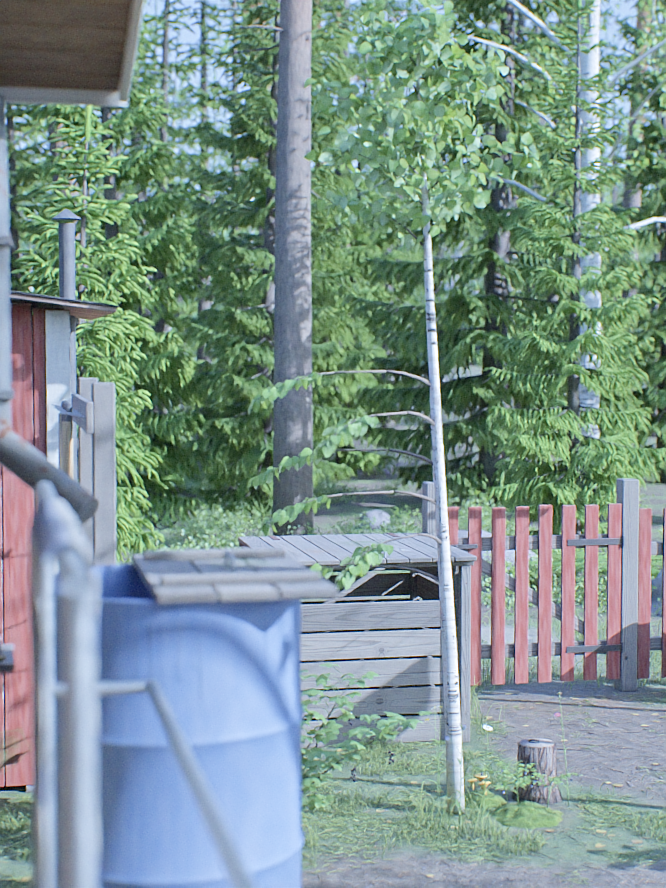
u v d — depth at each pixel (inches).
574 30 703.27
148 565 141.70
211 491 664.32
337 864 217.49
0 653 151.34
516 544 319.85
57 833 131.57
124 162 651.34
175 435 663.05
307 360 576.22
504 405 739.03
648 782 258.74
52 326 248.31
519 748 248.32
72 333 294.15
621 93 868.26
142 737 126.99
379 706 282.87
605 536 324.60
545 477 544.69
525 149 229.04
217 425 625.91
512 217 704.41
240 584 130.21
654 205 843.28
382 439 733.66
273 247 649.73
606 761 271.79
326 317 633.87
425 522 316.54
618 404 738.00
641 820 237.67
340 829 232.66
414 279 731.82
